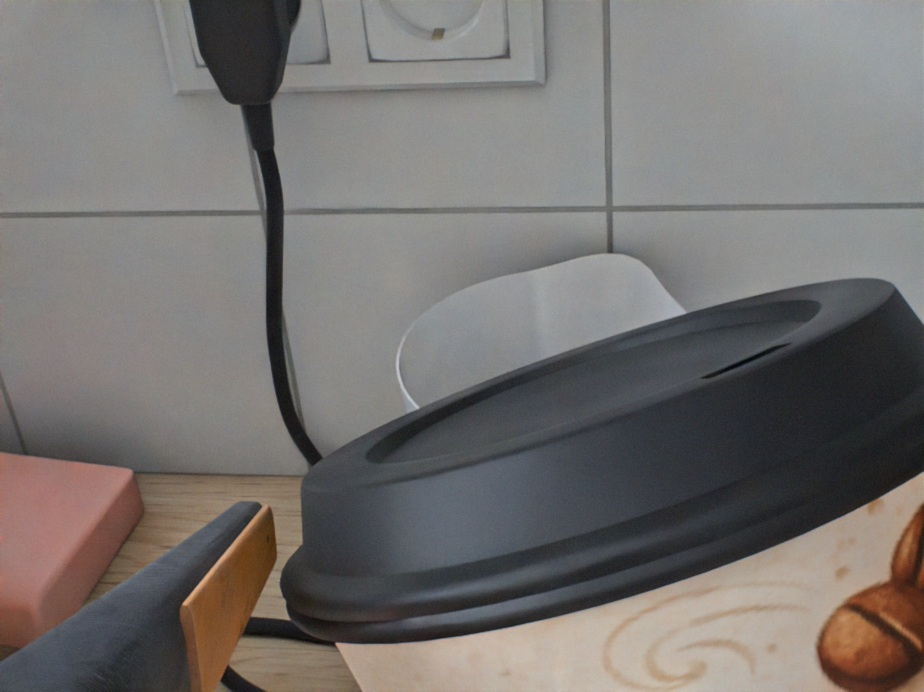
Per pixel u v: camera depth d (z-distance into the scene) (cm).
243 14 47.9
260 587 14.4
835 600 12.0
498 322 54.6
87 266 59.8
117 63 53.8
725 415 11.9
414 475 12.7
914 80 49.5
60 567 57.2
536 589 11.7
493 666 12.4
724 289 55.9
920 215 52.7
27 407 65.3
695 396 12.0
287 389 60.9
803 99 50.6
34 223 58.9
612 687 12.0
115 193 57.4
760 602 11.8
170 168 56.3
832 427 12.1
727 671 11.9
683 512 11.6
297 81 52.1
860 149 51.4
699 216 54.1
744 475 11.8
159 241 58.5
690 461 11.8
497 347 55.2
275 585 59.3
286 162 55.3
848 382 12.4
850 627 12.1
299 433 62.3
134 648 11.3
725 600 11.7
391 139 54.0
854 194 52.5
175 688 11.9
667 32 49.8
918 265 53.9
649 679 11.9
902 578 12.3
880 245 53.7
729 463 11.8
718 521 11.4
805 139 51.5
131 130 55.5
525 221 55.3
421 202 55.5
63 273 60.3
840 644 12.0
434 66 50.9
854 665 12.1
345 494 13.5
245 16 47.9
